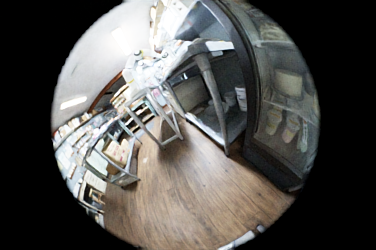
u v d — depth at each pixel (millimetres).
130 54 1379
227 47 219
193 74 1431
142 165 1108
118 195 622
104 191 658
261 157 303
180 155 977
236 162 575
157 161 1056
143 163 1140
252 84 193
